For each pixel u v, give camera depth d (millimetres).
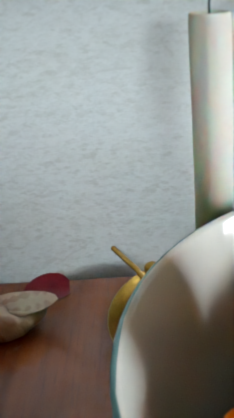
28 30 318
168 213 376
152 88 334
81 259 397
